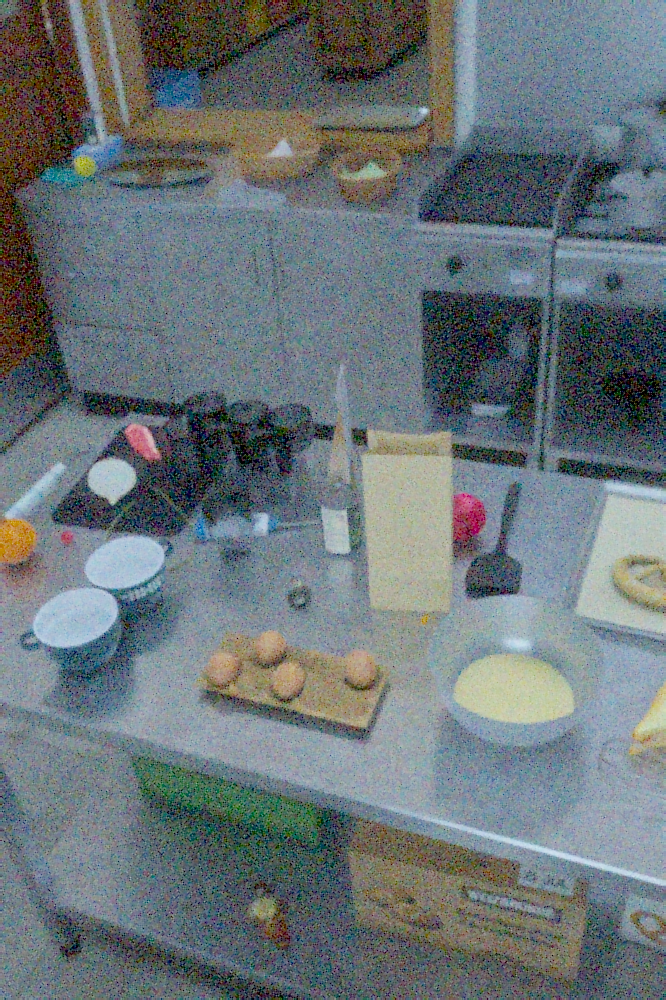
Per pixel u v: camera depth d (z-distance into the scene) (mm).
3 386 3496
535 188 2837
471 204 2770
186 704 1310
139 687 1342
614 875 1071
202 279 3129
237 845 1875
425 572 1377
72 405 3813
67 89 3573
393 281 2883
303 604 1442
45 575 1556
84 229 3179
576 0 2810
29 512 1760
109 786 2012
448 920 1614
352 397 3196
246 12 8751
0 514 3248
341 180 2820
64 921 1902
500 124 3101
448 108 3084
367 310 2975
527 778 1171
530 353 3344
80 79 3529
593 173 2915
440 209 2757
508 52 2960
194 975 1916
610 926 1687
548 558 1496
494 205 2750
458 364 3419
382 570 1387
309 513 1637
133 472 1705
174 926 1749
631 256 2493
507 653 1297
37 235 3265
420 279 2751
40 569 1570
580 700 1211
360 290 2942
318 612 1437
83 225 3126
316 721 1268
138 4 6752
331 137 3252
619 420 3062
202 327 3246
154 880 1827
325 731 1253
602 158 2996
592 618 1355
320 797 1191
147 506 1683
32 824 2234
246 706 1298
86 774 2338
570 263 2563
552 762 1187
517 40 2931
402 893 1607
